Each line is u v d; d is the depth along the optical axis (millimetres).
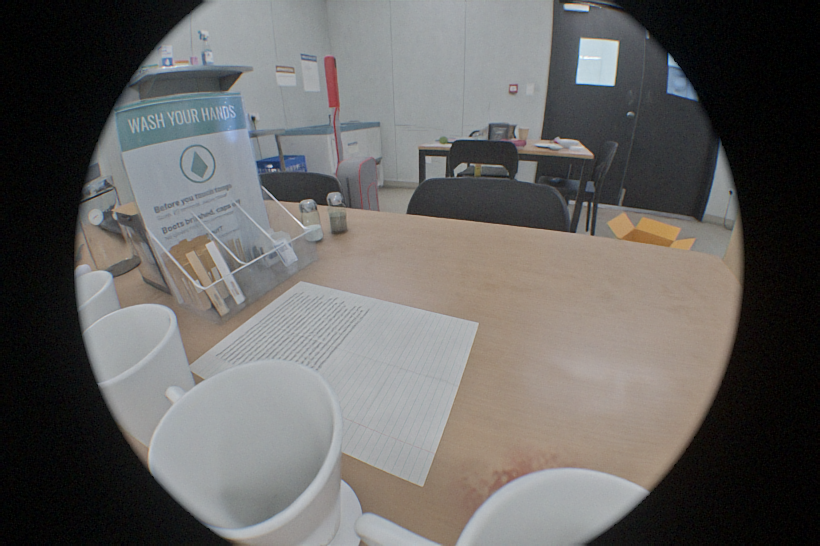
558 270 489
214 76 2161
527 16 2551
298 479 189
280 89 2887
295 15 2803
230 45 2247
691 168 2614
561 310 393
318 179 1004
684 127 2475
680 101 2380
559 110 2912
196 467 129
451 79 3113
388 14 3006
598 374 293
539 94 2858
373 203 1246
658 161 2736
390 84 3384
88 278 256
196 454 133
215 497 131
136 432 165
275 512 171
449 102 3239
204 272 378
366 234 652
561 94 2833
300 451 180
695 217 2780
